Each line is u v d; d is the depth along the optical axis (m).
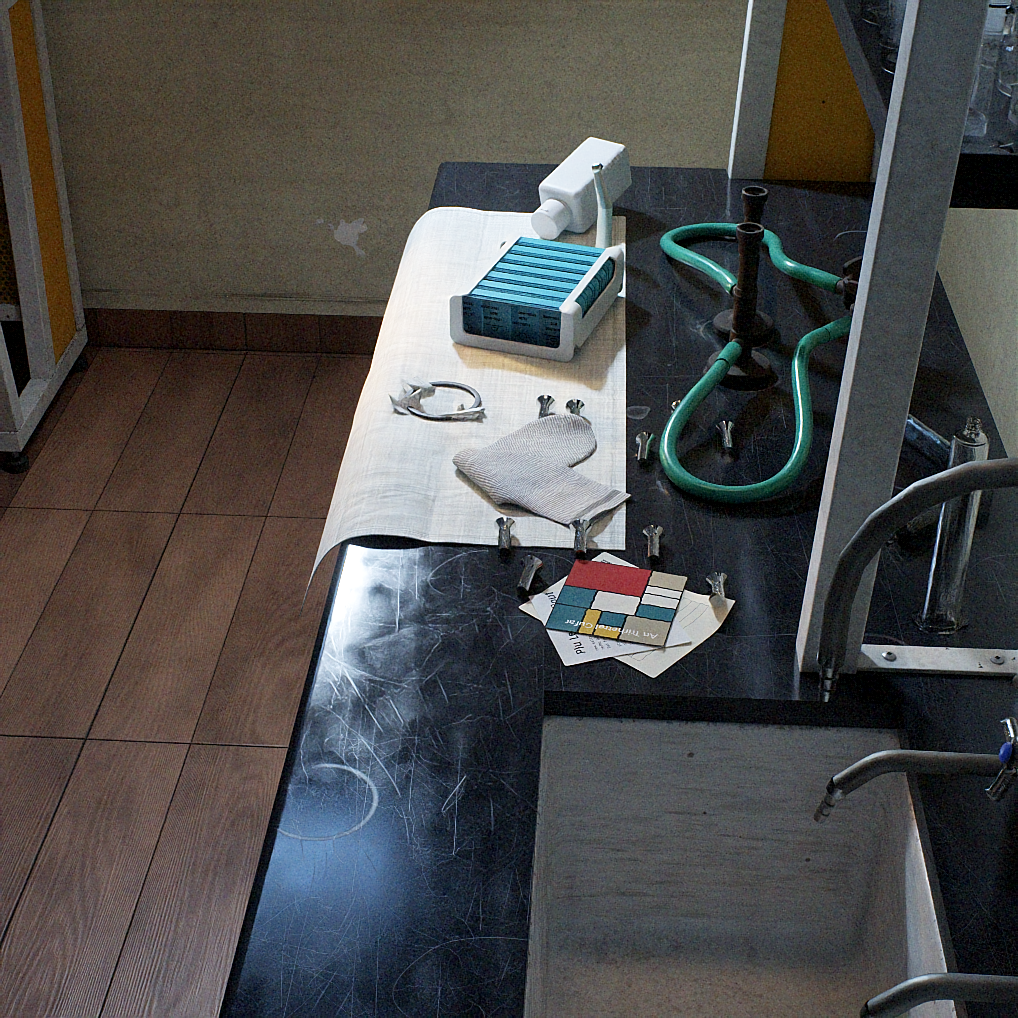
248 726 2.425
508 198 1.972
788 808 1.233
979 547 1.351
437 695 1.189
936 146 1.001
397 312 1.720
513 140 3.163
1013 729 0.909
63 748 2.382
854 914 1.273
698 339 1.663
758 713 1.194
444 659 1.224
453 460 1.440
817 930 1.287
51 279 3.146
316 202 3.251
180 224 3.291
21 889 2.150
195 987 2.014
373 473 1.434
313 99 3.143
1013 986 0.859
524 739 1.149
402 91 3.125
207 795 2.301
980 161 1.046
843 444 1.111
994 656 1.219
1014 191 1.055
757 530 1.371
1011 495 1.419
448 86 3.115
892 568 1.325
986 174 1.050
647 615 1.268
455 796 1.100
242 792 2.306
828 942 1.285
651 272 1.798
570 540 1.355
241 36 3.088
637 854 1.263
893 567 1.327
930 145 1.001
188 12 3.070
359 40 3.079
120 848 2.213
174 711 2.453
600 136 3.149
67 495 2.955
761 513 1.393
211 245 3.311
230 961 2.049
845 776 1.020
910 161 1.007
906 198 1.019
